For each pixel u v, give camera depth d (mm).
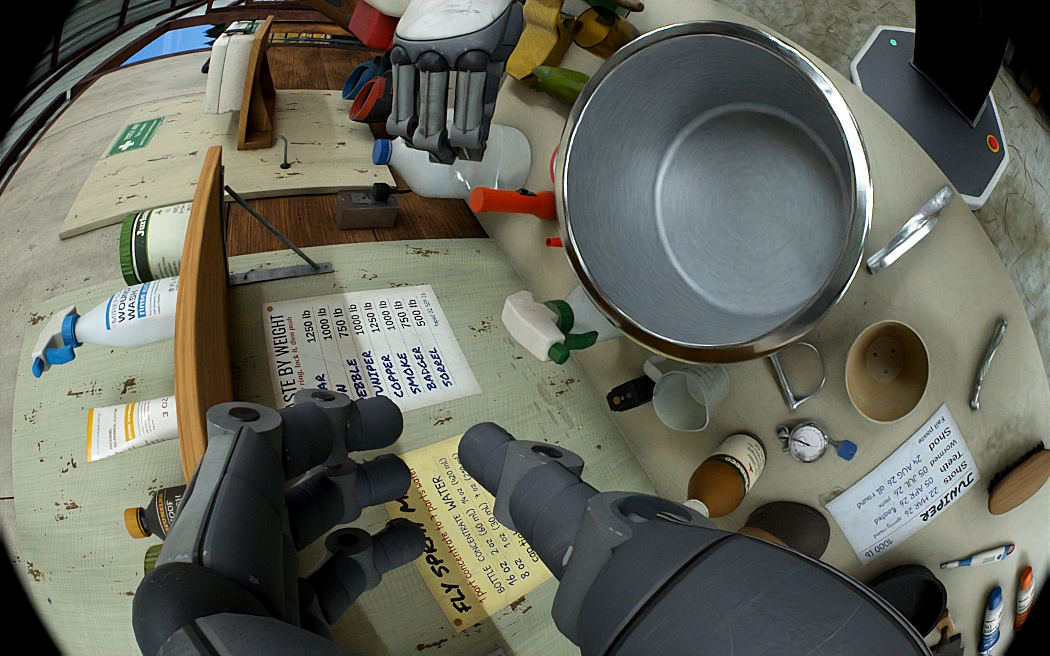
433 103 187
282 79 886
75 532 105
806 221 329
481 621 321
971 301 176
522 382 559
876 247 268
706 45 233
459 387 503
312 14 1974
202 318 197
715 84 312
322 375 414
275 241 515
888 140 221
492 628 320
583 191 383
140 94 501
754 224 380
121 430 158
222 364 273
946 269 200
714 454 387
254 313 408
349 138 764
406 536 99
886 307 270
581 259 369
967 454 177
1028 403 99
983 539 124
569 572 51
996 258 137
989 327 157
